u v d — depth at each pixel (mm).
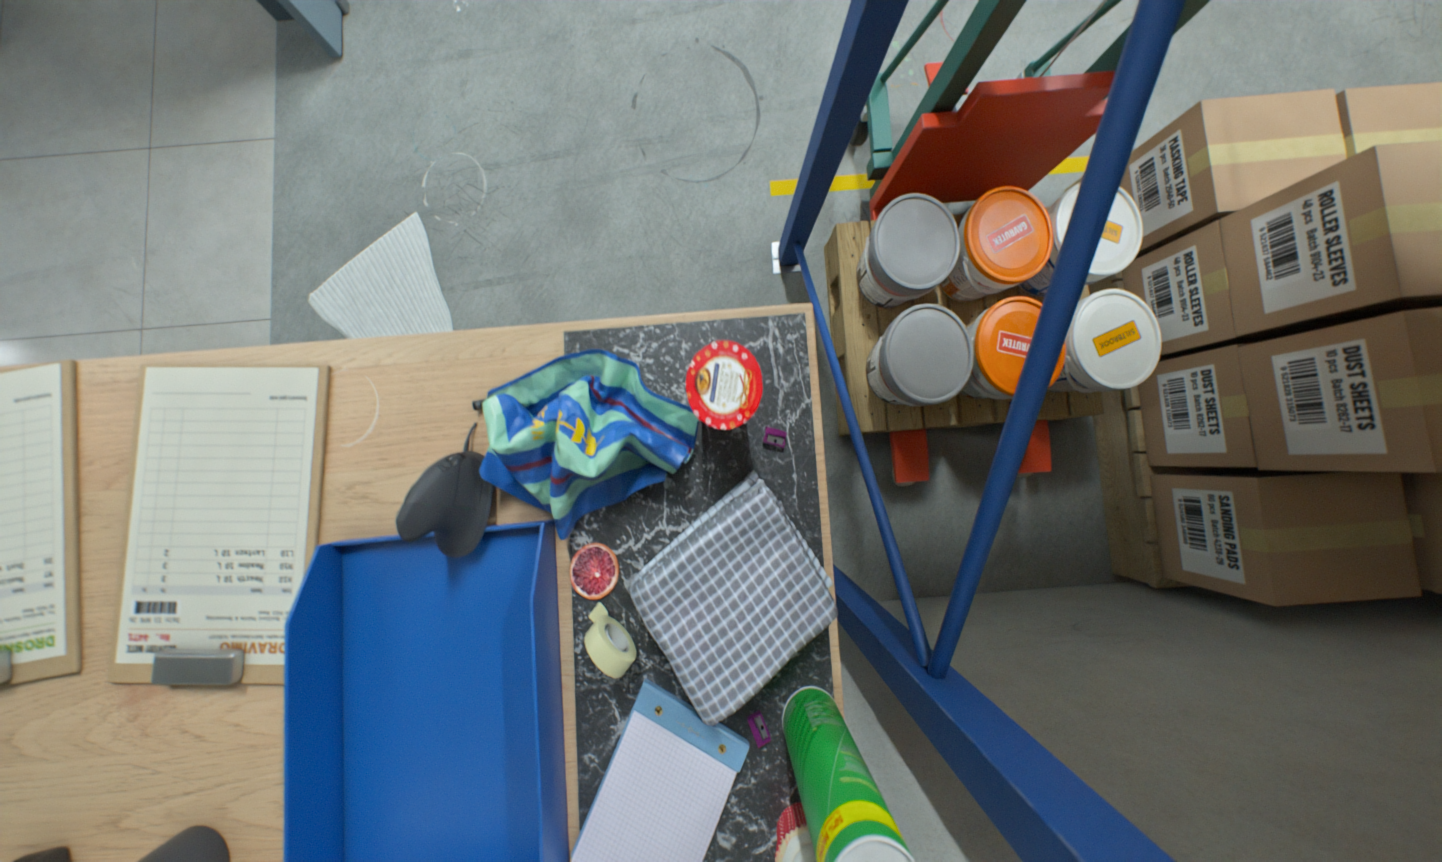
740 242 1412
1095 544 1332
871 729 722
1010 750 418
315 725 409
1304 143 1023
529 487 422
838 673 444
